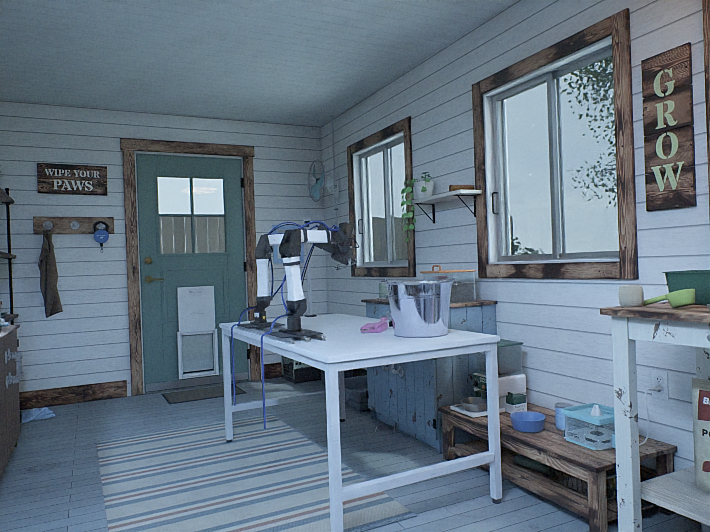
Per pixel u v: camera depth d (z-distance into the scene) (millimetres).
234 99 4427
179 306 4756
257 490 2541
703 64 2042
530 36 2824
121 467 2905
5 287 4219
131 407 4207
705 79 2018
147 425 3698
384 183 4374
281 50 3460
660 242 2219
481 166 3179
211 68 3726
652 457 2111
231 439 3267
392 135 4115
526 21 2846
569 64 2697
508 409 2719
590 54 2554
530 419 2523
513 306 3005
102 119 4529
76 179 4425
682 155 2108
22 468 2956
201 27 3091
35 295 4305
